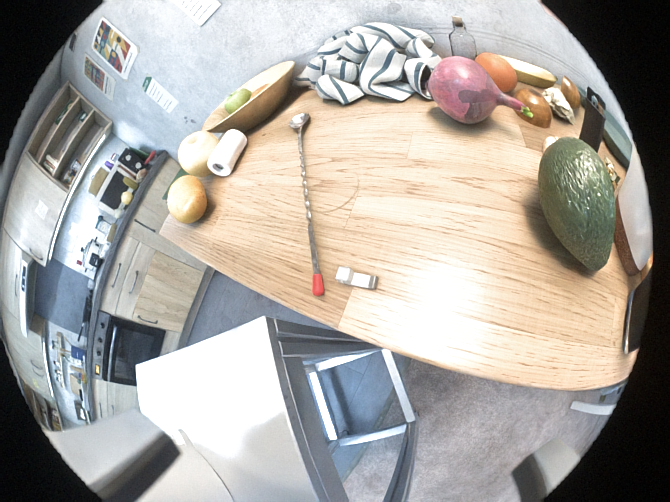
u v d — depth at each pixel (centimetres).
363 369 90.1
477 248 11.9
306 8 21.4
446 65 11.3
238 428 14.8
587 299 5.8
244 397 16.0
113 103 57.5
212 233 26.4
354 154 20.5
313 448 13.7
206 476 11.6
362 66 20.7
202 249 26.1
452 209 13.7
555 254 8.6
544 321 7.7
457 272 12.0
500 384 57.9
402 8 16.6
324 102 28.8
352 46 21.1
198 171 31.1
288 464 11.6
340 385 91.1
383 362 87.7
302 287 16.8
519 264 10.0
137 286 107.5
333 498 10.2
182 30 25.1
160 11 14.6
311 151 23.9
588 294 5.8
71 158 66.2
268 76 39.3
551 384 5.6
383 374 85.2
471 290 11.2
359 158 19.9
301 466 11.2
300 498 9.4
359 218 17.1
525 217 10.6
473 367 9.3
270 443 13.1
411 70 17.6
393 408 76.0
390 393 79.8
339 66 23.5
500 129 13.8
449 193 14.3
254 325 18.8
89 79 30.2
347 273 14.1
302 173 20.7
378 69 20.6
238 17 23.9
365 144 20.4
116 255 92.1
